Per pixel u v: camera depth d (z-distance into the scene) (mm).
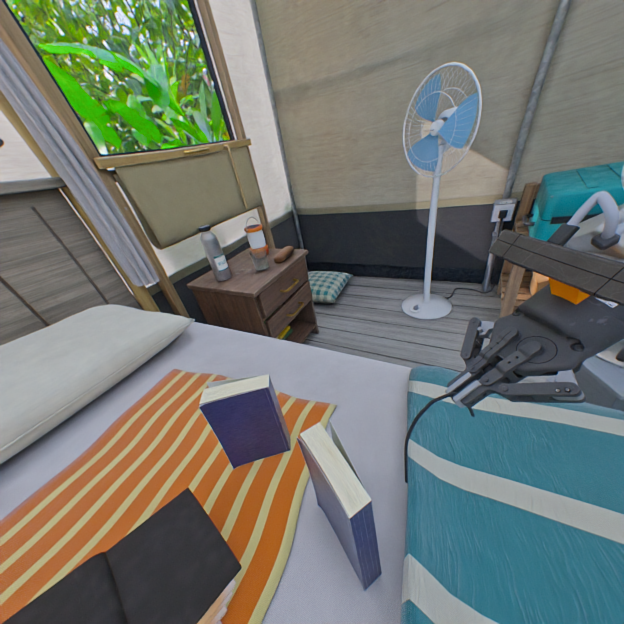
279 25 1715
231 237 1746
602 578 383
